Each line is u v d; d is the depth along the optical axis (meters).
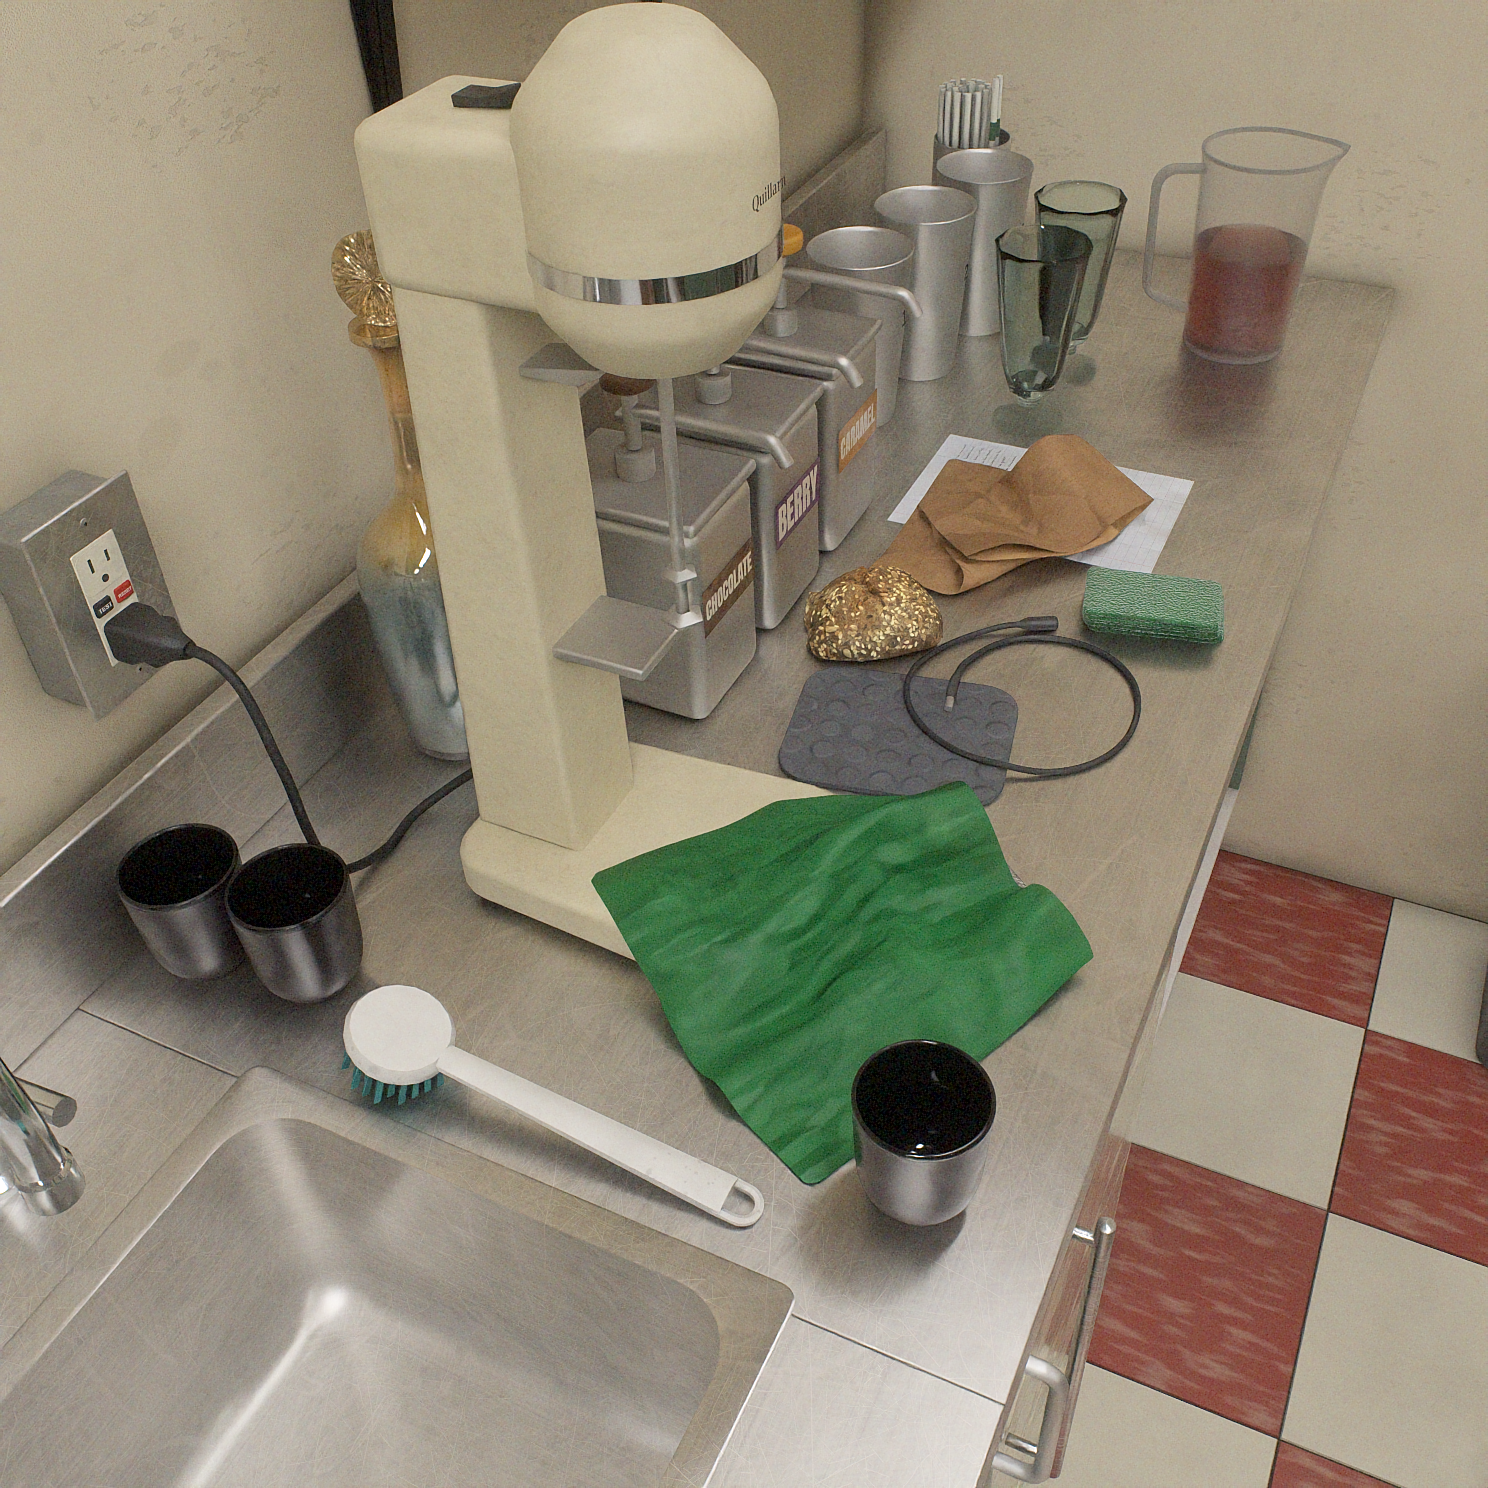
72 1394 0.808
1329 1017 2.042
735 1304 0.783
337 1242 0.973
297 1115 0.886
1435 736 2.010
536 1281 0.878
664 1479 0.716
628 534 1.056
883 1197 0.787
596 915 0.947
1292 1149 1.885
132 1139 0.878
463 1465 0.914
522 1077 0.901
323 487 1.097
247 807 1.057
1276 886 2.228
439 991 0.955
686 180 0.646
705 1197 0.819
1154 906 0.985
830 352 1.100
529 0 1.170
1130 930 0.970
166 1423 0.894
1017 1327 0.768
